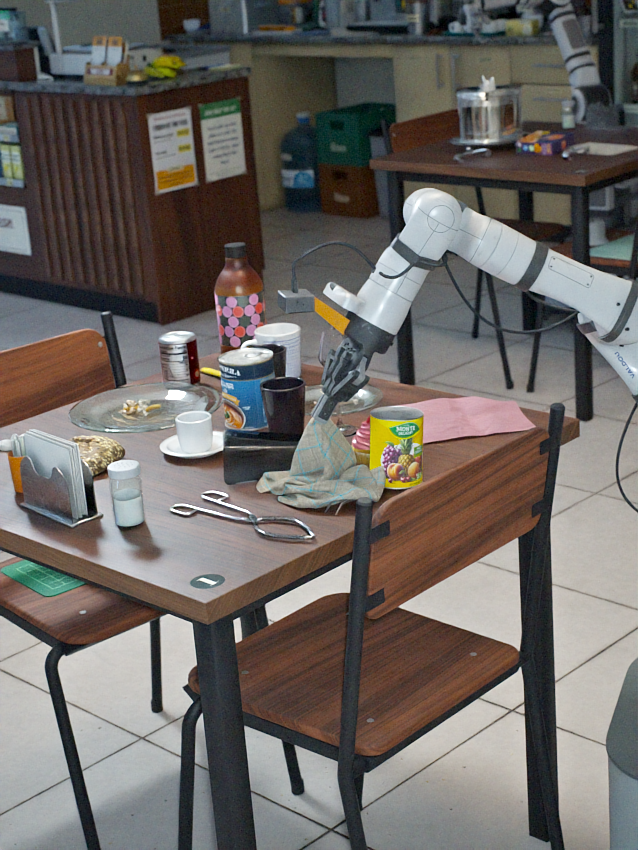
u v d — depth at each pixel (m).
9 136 6.453
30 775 3.005
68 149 6.191
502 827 2.722
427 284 6.412
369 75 8.162
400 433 2.190
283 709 2.252
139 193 5.962
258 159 8.036
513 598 3.578
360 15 7.588
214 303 6.279
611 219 5.998
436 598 3.608
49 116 6.206
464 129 4.885
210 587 1.956
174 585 1.971
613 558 3.743
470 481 2.113
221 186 6.196
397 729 2.174
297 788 2.864
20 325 6.280
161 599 1.976
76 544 2.122
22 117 6.350
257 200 6.354
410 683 2.296
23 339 6.071
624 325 2.207
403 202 4.949
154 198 5.963
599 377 5.074
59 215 6.364
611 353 2.293
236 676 2.029
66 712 2.559
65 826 2.829
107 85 5.917
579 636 3.376
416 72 7.140
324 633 2.471
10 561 2.841
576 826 2.708
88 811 2.590
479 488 2.137
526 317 5.585
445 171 4.713
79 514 2.193
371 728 2.182
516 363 5.288
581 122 5.356
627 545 3.808
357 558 1.973
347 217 7.831
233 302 2.781
